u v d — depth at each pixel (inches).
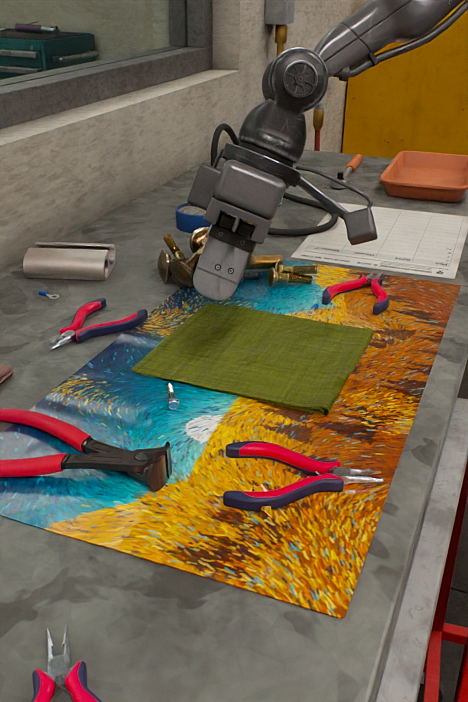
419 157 57.72
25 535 20.63
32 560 19.78
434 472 24.65
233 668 16.84
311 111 84.34
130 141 48.20
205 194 25.08
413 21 23.94
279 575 19.32
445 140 94.67
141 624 17.92
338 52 24.22
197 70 60.84
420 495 22.37
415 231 44.26
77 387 27.63
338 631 17.80
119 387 27.69
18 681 16.50
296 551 20.11
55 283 36.64
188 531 20.76
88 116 43.71
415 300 35.21
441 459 27.37
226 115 62.00
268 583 19.07
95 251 37.12
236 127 64.50
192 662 16.97
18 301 34.67
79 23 159.29
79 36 153.36
